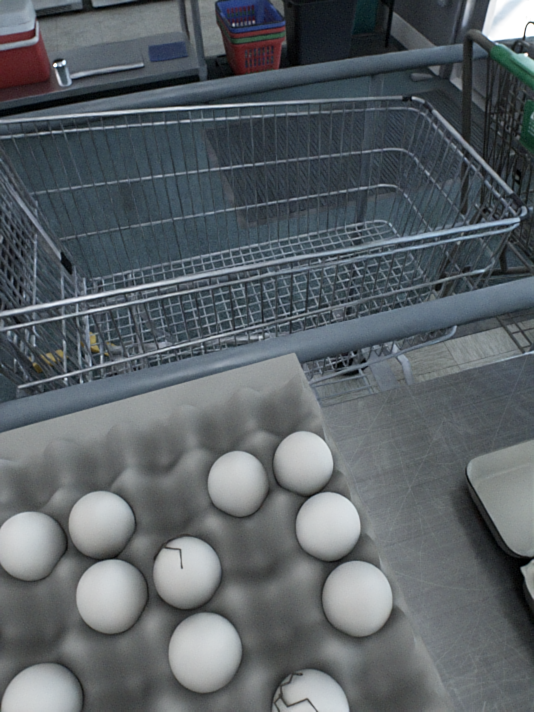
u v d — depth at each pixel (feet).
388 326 2.248
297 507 1.169
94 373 5.737
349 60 3.810
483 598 1.534
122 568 1.037
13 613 1.071
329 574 1.097
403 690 1.002
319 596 1.071
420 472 1.789
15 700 0.869
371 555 1.083
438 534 1.657
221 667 0.930
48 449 1.261
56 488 1.278
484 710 1.359
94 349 5.868
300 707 0.858
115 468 1.319
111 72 8.827
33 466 1.297
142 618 1.029
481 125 8.600
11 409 2.036
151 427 1.345
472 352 5.743
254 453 1.246
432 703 0.923
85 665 0.986
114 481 1.289
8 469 1.256
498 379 2.010
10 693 0.884
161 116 9.116
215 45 10.905
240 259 6.775
